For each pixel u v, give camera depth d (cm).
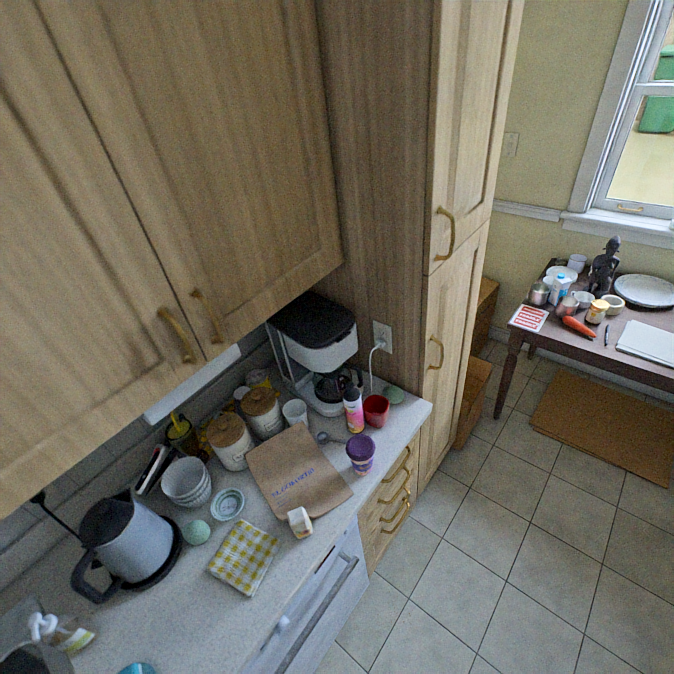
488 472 201.7
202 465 105.5
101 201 56.7
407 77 71.3
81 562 79.1
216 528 102.4
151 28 54.0
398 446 115.9
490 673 142.4
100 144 54.0
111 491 111.2
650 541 169.8
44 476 64.4
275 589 90.0
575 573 163.5
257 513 104.4
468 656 146.6
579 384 237.0
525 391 239.1
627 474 193.3
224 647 82.6
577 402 227.1
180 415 120.2
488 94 87.2
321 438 120.4
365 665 147.6
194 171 66.6
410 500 169.0
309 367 111.7
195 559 96.9
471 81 78.6
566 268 200.7
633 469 193.4
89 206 55.7
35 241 52.1
